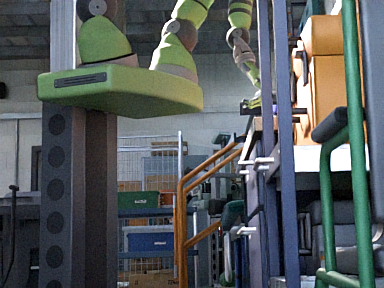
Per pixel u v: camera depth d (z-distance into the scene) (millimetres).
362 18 1385
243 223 4314
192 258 12555
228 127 13385
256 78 3044
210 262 12545
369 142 1348
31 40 13235
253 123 2733
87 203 2926
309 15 4872
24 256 8746
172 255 7674
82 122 2956
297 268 2024
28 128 13354
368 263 1307
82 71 2749
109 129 3077
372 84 1361
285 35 2133
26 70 13532
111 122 3092
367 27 1379
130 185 8806
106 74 2705
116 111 3061
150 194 7894
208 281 12495
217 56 13606
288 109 2097
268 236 2596
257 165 2309
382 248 1343
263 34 2718
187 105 2990
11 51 13361
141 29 12298
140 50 13384
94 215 2949
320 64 2189
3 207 8780
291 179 2064
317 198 2738
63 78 2775
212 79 13532
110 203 3031
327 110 2166
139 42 13376
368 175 2635
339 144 1486
